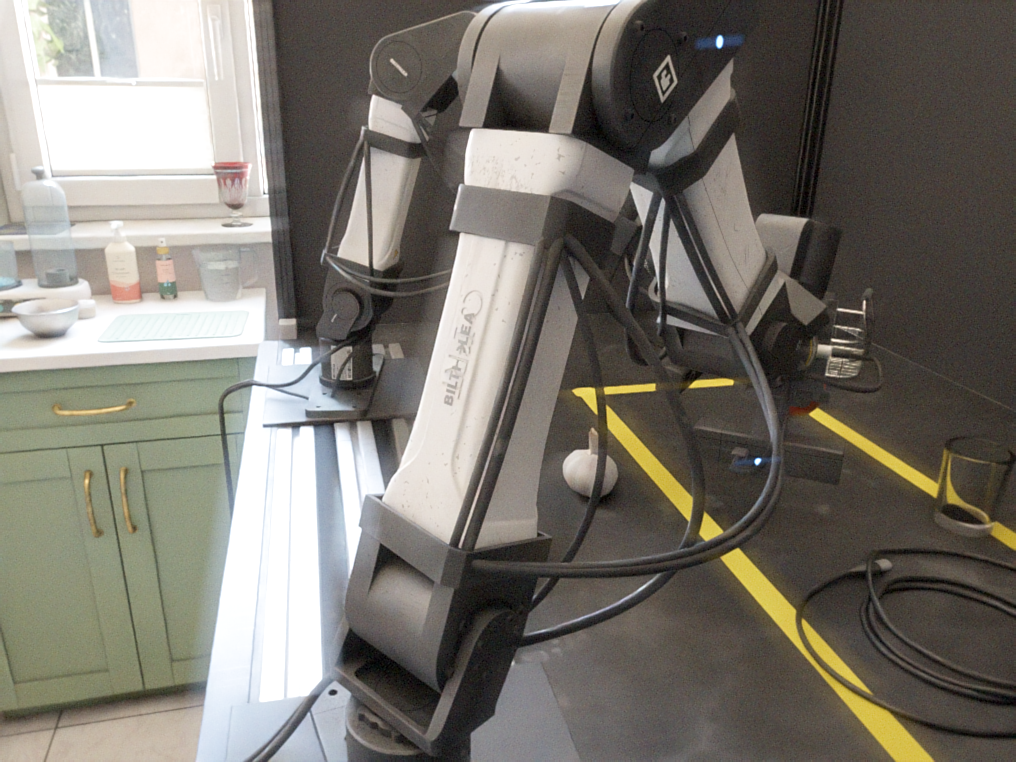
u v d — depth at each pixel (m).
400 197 0.892
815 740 0.542
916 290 1.257
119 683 1.739
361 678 0.411
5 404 1.493
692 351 0.558
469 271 0.372
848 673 0.604
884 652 0.622
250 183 1.991
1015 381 1.089
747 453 0.698
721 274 0.488
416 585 0.381
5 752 1.686
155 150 1.914
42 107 1.828
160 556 1.670
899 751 0.534
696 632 0.646
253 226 1.902
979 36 1.109
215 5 1.815
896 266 1.297
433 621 0.364
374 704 0.392
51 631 1.668
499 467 0.344
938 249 1.207
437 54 0.805
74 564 1.631
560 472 0.903
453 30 0.793
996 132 1.092
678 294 0.518
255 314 1.720
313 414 0.915
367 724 0.395
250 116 1.939
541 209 0.346
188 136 1.921
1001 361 1.109
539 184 0.351
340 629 0.415
